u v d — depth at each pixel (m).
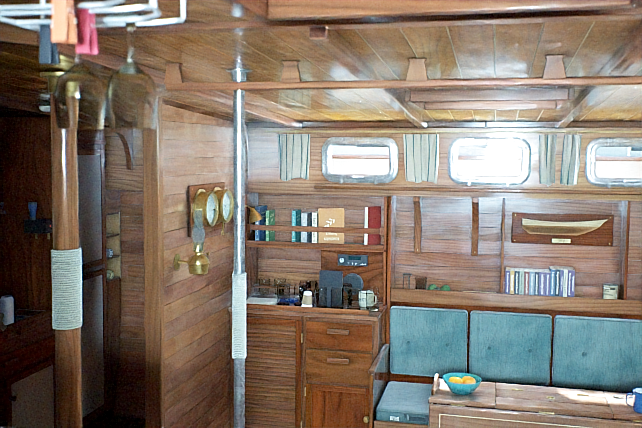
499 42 2.065
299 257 4.945
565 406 3.250
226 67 2.587
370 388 4.047
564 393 3.425
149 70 2.614
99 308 4.946
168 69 2.514
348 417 4.405
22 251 4.513
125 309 5.259
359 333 4.343
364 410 4.379
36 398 4.295
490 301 4.476
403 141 4.564
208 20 1.811
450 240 4.711
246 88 2.459
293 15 1.265
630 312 4.302
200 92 3.064
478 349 4.478
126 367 5.239
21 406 4.162
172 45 2.201
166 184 3.628
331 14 1.251
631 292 4.492
